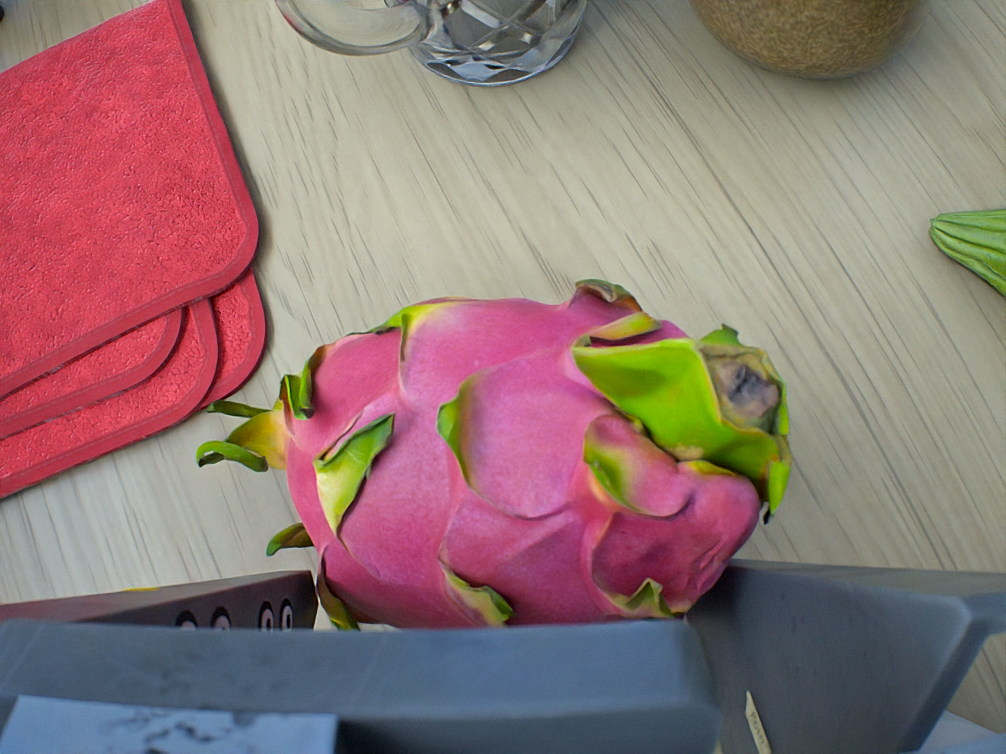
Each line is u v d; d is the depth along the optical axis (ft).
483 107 0.746
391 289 0.695
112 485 0.656
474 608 0.385
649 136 0.728
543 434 0.360
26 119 0.742
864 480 0.627
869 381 0.651
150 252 0.684
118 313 0.669
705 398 0.307
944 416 0.638
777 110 0.732
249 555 0.634
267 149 0.745
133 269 0.680
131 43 0.760
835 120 0.727
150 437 0.667
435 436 0.389
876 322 0.665
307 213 0.722
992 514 0.611
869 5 0.563
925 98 0.732
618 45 0.761
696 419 0.320
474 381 0.369
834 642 0.260
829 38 0.605
